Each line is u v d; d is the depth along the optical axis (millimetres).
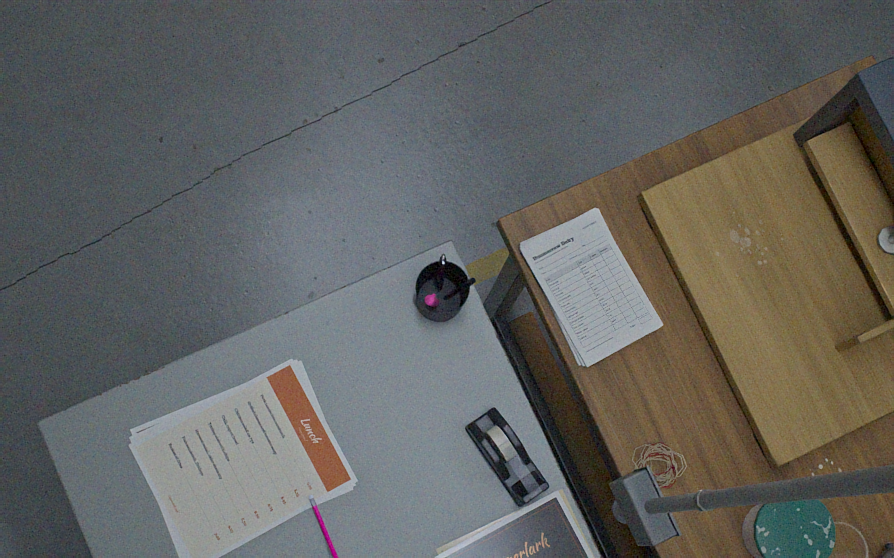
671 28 3154
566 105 3100
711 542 2079
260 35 3079
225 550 2023
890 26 3194
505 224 2150
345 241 3004
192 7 3080
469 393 2096
